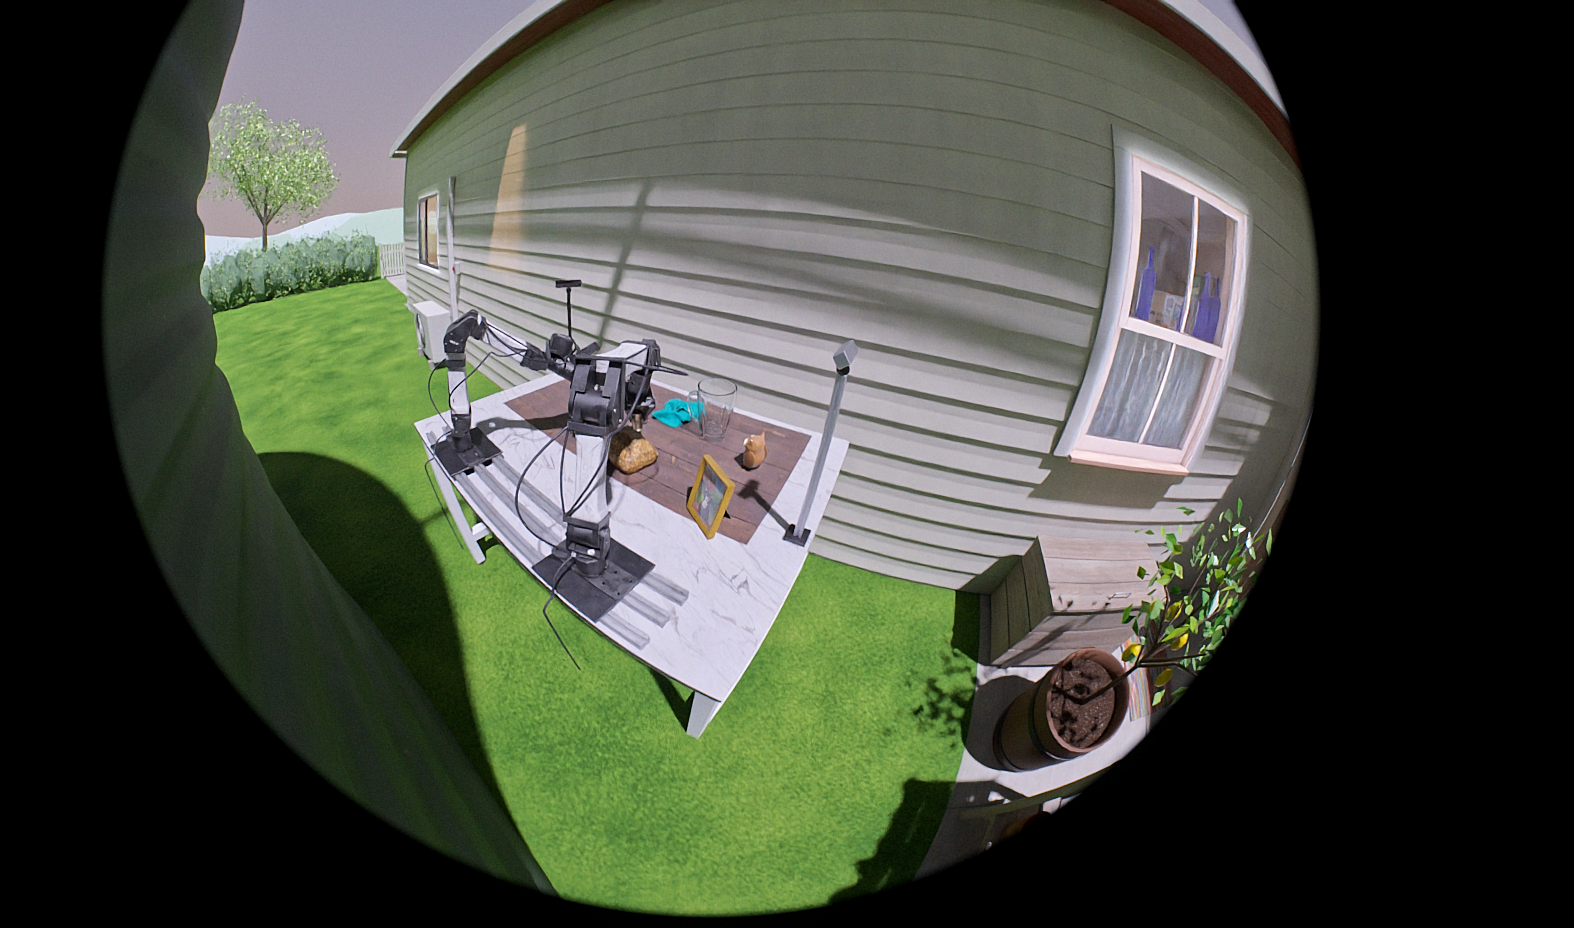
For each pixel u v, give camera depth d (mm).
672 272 1634
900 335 1160
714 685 367
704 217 1494
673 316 1677
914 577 1218
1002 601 832
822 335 1321
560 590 507
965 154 916
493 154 2396
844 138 1125
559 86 1855
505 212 2375
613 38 1564
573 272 2015
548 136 1967
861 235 1176
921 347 1122
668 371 659
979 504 1043
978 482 1045
